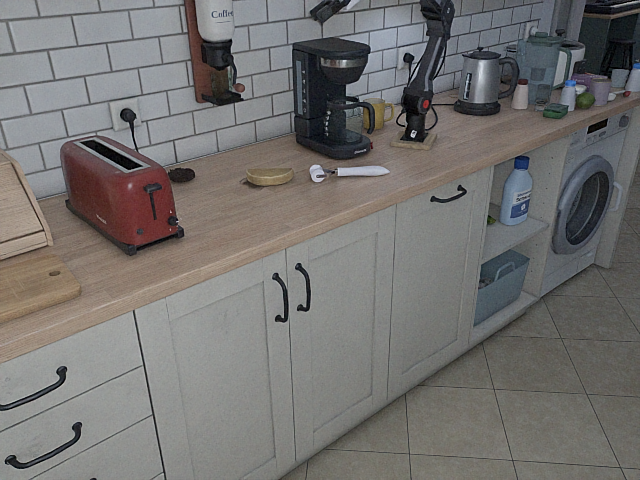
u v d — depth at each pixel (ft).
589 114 7.420
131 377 4.266
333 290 5.445
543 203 7.868
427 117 7.446
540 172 7.759
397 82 7.838
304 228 4.784
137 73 5.524
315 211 5.052
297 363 5.436
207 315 4.559
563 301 9.015
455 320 7.149
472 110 7.448
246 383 5.120
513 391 7.308
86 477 4.324
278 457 5.751
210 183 5.636
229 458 5.323
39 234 4.480
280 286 4.932
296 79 6.236
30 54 4.899
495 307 7.990
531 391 7.310
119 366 4.164
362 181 5.628
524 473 6.237
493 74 7.309
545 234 7.997
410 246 5.996
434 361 7.114
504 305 8.157
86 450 4.241
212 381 4.844
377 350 6.225
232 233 4.711
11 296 3.845
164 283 4.082
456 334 7.289
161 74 5.674
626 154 9.002
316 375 5.731
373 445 6.581
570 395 7.241
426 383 7.448
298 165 6.028
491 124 7.141
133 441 4.490
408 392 7.310
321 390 5.871
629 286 9.362
